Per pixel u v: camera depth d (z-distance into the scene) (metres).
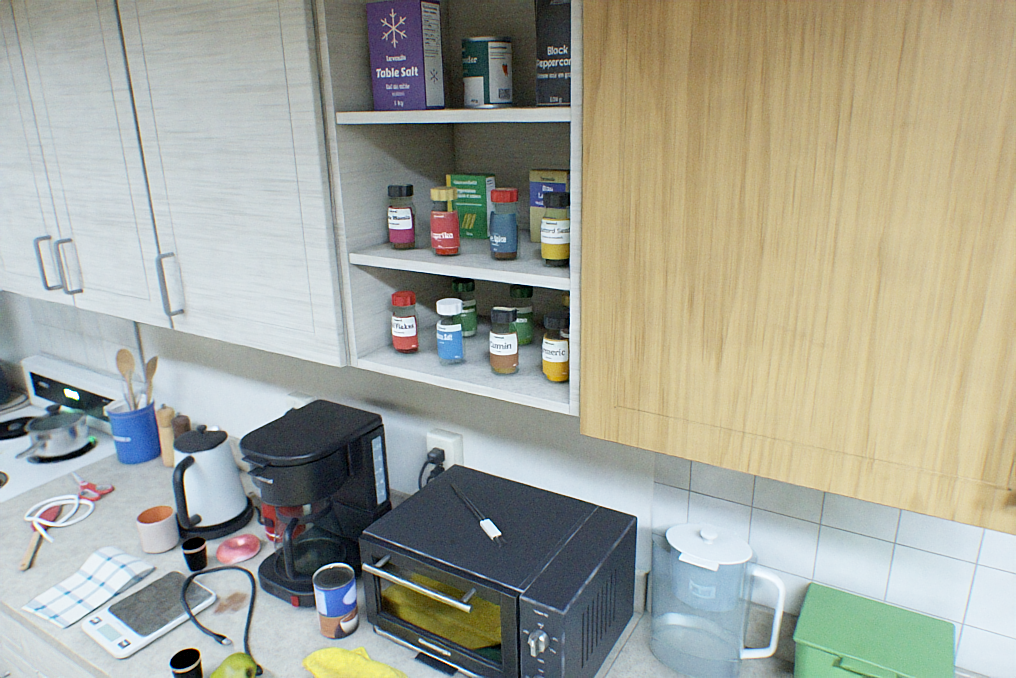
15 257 1.635
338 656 1.219
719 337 0.806
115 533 1.650
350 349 1.155
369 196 1.123
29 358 2.368
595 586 1.116
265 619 1.361
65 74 1.326
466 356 1.150
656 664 1.228
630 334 0.864
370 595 1.245
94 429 2.209
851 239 0.706
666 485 1.267
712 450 0.850
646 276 0.832
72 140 1.375
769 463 0.817
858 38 0.654
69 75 1.320
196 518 1.589
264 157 1.106
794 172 0.716
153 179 1.272
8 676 1.599
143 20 1.166
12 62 1.412
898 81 0.647
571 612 1.043
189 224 1.253
